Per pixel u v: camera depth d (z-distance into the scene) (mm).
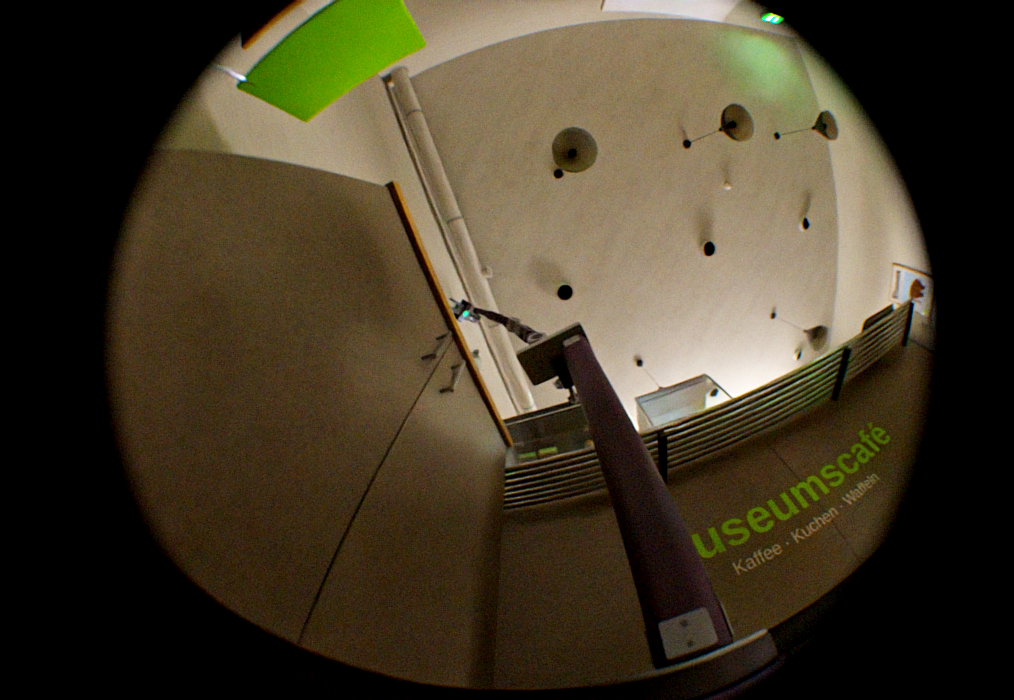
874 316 682
